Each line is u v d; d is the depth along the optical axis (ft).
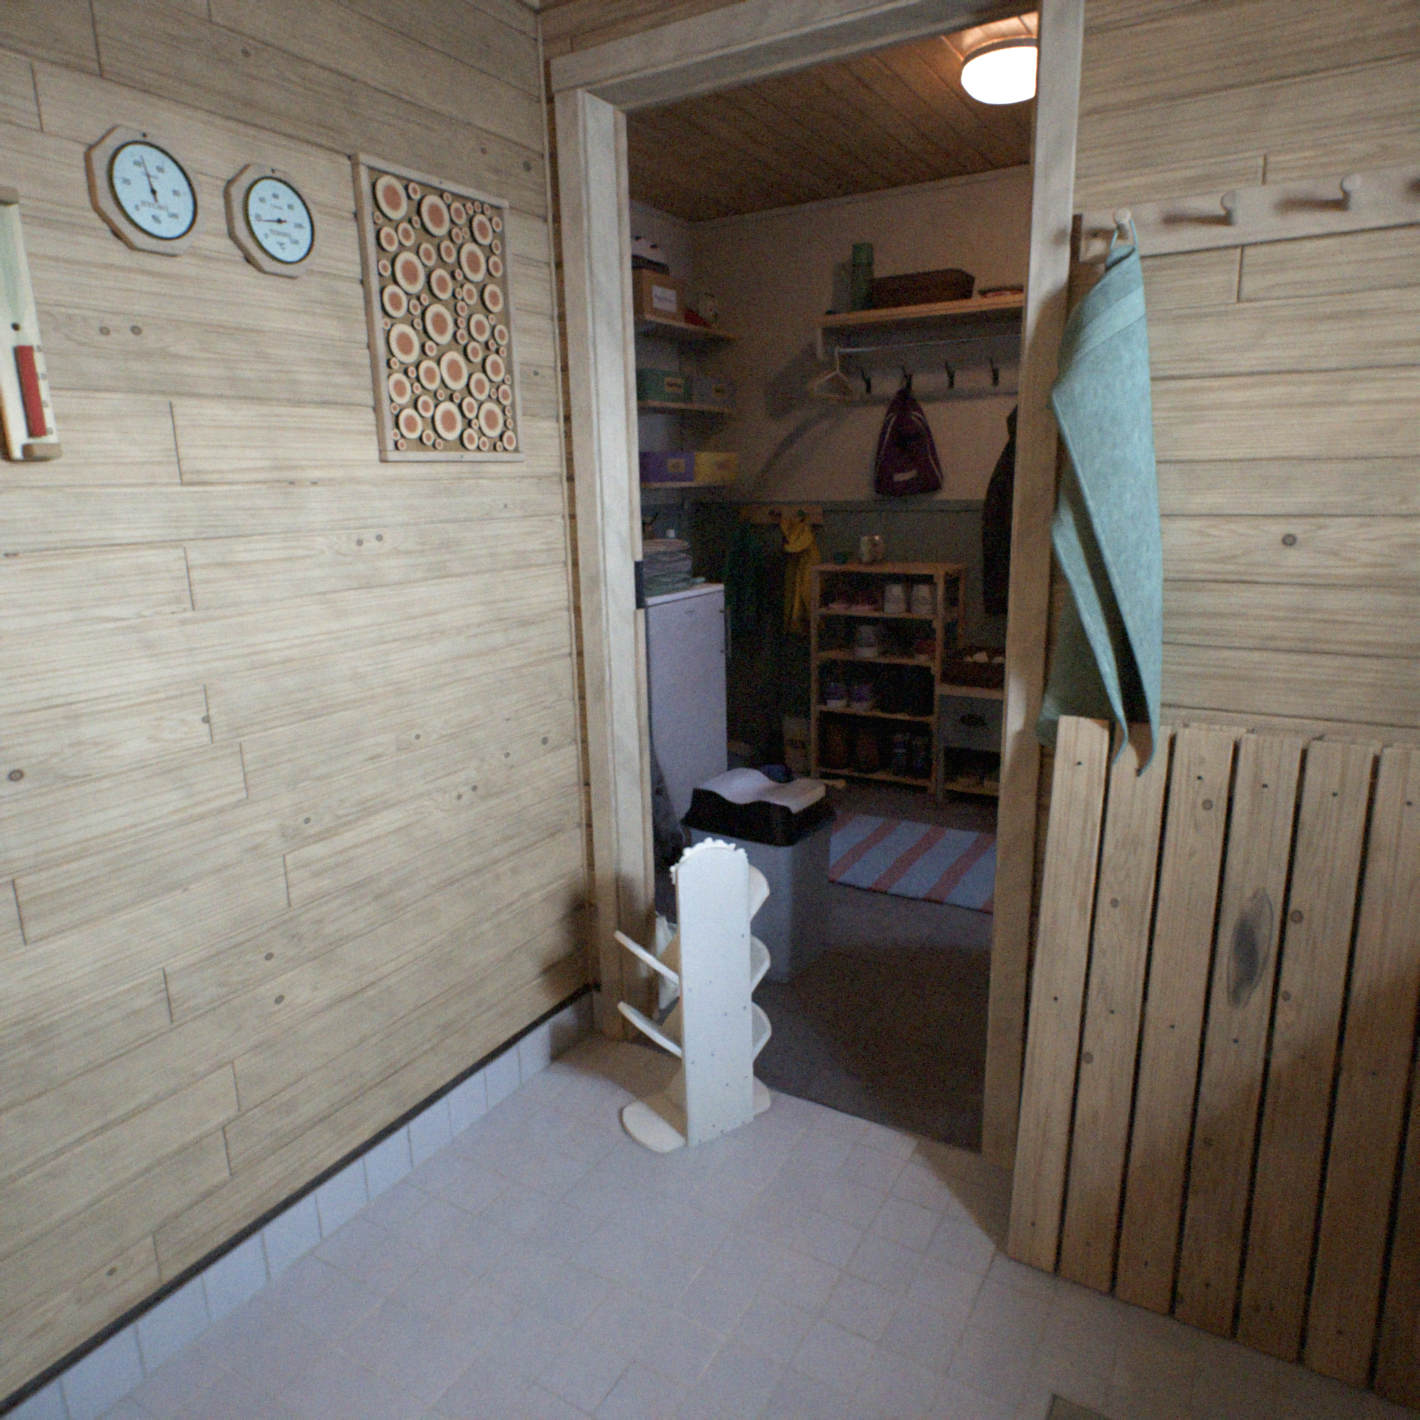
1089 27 4.494
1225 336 4.468
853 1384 4.521
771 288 13.489
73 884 4.113
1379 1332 4.433
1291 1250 4.547
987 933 8.904
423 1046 5.958
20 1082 4.014
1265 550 4.565
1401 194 4.003
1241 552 4.616
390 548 5.361
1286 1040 4.523
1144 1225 4.865
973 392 12.355
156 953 4.455
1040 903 5.068
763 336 13.696
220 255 4.404
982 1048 7.127
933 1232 5.414
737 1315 4.907
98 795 4.164
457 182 5.505
